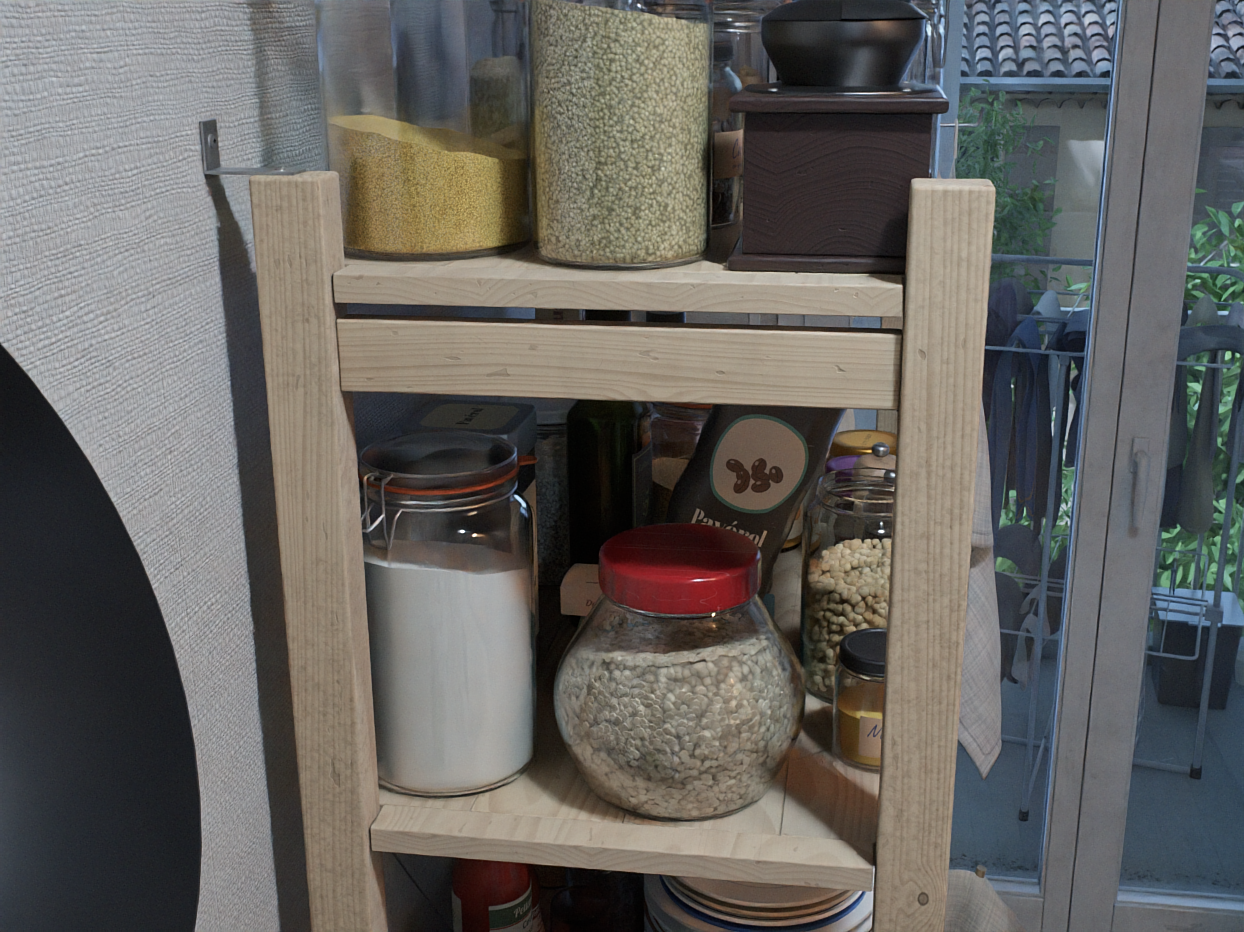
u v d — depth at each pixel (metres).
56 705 0.512
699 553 0.968
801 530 1.444
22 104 0.665
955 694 0.870
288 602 0.920
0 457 0.515
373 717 0.969
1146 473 2.551
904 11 0.824
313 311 0.859
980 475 1.559
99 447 0.746
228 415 0.899
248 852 0.958
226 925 0.928
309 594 0.916
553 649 1.226
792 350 0.830
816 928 1.299
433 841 0.961
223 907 0.922
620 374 0.849
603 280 0.831
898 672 0.871
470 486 0.944
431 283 0.846
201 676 0.876
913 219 0.791
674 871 0.940
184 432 0.841
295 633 0.926
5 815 0.491
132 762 0.508
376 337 0.865
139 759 0.509
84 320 0.727
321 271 0.851
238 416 0.914
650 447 1.241
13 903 0.475
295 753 1.033
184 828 0.496
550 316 1.435
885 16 0.813
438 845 0.961
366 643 0.948
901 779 0.892
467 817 0.977
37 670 0.515
